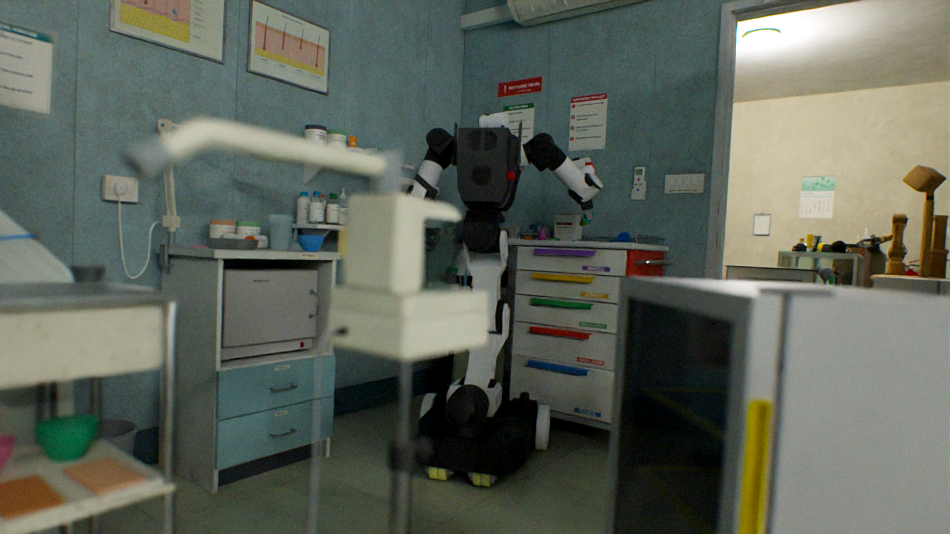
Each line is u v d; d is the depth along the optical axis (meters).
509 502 2.041
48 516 0.834
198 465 2.051
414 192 2.386
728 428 0.779
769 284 1.106
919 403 0.758
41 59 1.855
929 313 0.752
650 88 2.906
